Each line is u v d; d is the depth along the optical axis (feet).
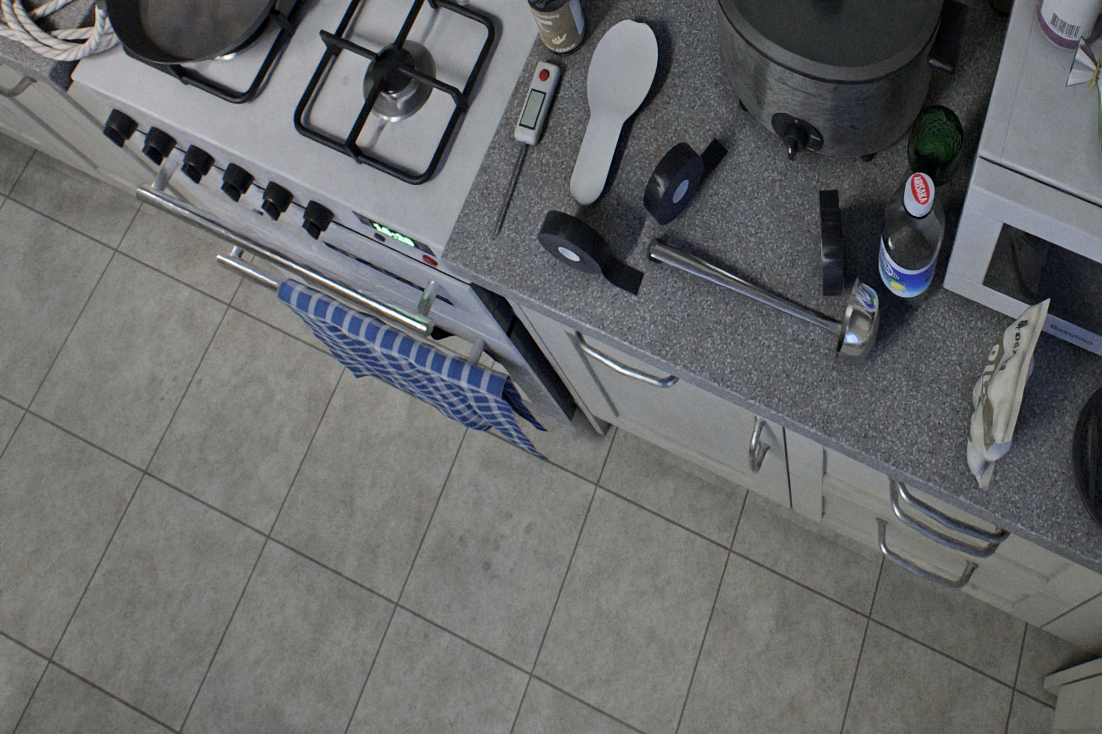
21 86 5.166
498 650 6.349
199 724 6.191
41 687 6.258
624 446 6.801
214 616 6.409
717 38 4.457
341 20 4.501
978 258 3.674
